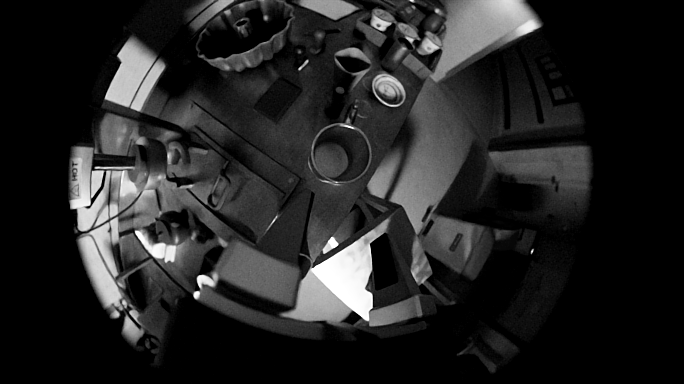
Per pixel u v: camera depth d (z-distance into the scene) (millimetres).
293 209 51
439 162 1331
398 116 353
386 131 350
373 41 332
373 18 266
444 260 882
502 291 1411
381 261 71
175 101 262
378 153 349
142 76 131
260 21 268
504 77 1288
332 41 321
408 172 1278
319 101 325
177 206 279
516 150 1013
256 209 301
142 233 199
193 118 266
